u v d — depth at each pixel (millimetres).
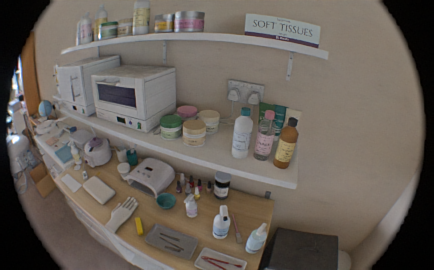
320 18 535
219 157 602
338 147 722
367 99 584
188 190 944
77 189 851
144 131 683
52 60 1272
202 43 752
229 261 628
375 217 767
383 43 451
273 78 715
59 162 1020
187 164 1088
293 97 717
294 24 433
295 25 433
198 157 596
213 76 803
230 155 615
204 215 851
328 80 630
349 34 512
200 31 561
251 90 736
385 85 520
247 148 587
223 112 861
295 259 731
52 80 1403
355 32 496
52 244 979
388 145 603
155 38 535
